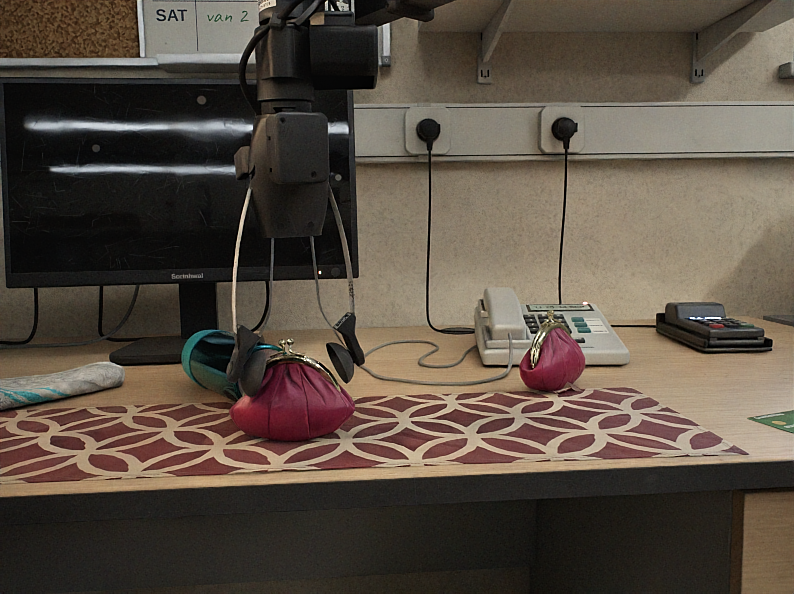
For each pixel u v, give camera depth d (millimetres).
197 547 1187
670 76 1236
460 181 1228
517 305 925
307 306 1232
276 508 499
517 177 1235
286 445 574
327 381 576
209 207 969
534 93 1221
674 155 1215
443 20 1118
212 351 713
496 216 1240
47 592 1176
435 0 537
